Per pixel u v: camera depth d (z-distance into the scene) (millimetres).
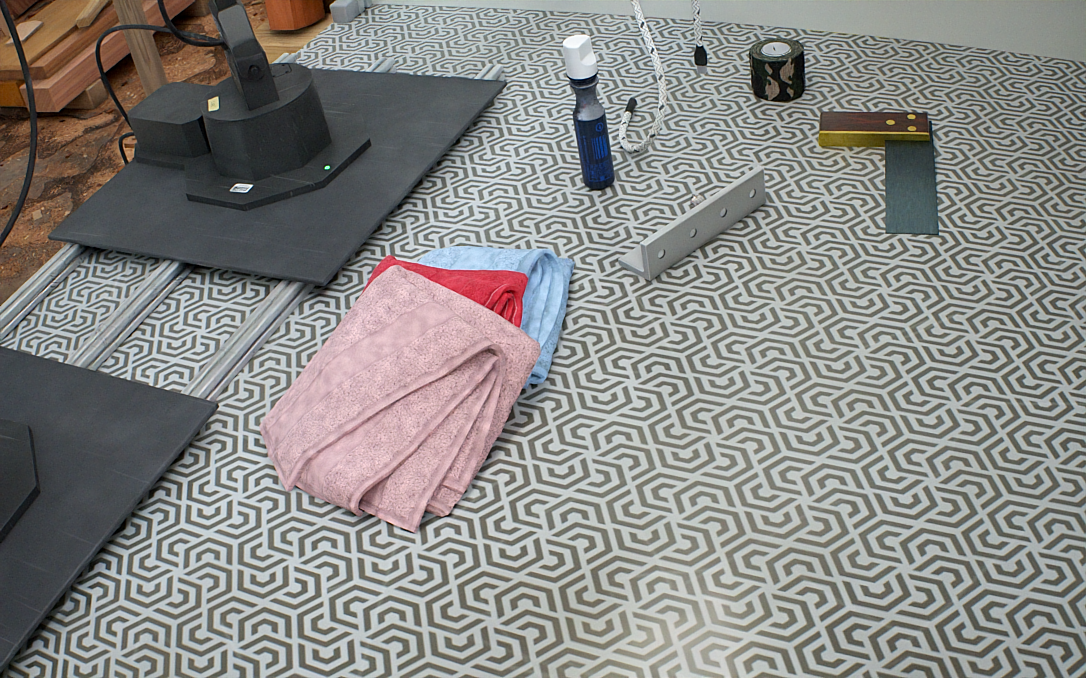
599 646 774
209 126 1215
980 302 972
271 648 810
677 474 880
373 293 943
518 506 880
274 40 3042
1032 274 989
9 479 932
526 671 767
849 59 1317
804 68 1261
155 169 1312
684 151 1214
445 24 1541
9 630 817
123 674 808
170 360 1079
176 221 1215
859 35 1359
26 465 942
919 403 895
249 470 951
